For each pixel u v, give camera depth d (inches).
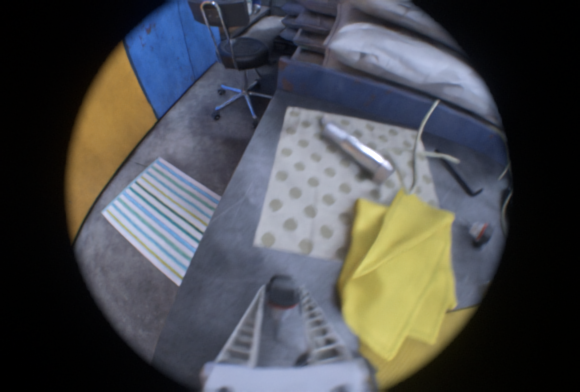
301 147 11.92
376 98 13.32
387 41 15.47
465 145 14.03
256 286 7.95
